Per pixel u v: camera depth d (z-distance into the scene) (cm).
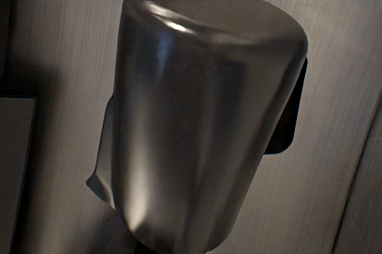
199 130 10.4
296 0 17.3
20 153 20.0
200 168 11.0
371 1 16.7
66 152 22.3
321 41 17.6
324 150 18.8
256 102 10.2
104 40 20.0
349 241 18.7
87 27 20.1
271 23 11.7
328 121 18.4
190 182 11.3
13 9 20.7
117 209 13.9
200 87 9.8
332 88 18.0
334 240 20.0
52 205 23.3
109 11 19.6
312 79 18.1
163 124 10.7
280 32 10.8
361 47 17.3
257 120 10.7
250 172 12.4
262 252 20.9
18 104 19.1
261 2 14.9
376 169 17.3
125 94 11.8
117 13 19.5
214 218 12.4
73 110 21.5
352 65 17.5
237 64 9.4
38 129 22.3
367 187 17.8
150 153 11.4
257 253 21.0
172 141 10.8
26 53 21.3
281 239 20.5
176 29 9.8
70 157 22.3
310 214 19.8
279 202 20.0
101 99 21.0
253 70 9.6
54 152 22.5
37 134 22.4
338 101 18.1
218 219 12.6
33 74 21.5
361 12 16.9
